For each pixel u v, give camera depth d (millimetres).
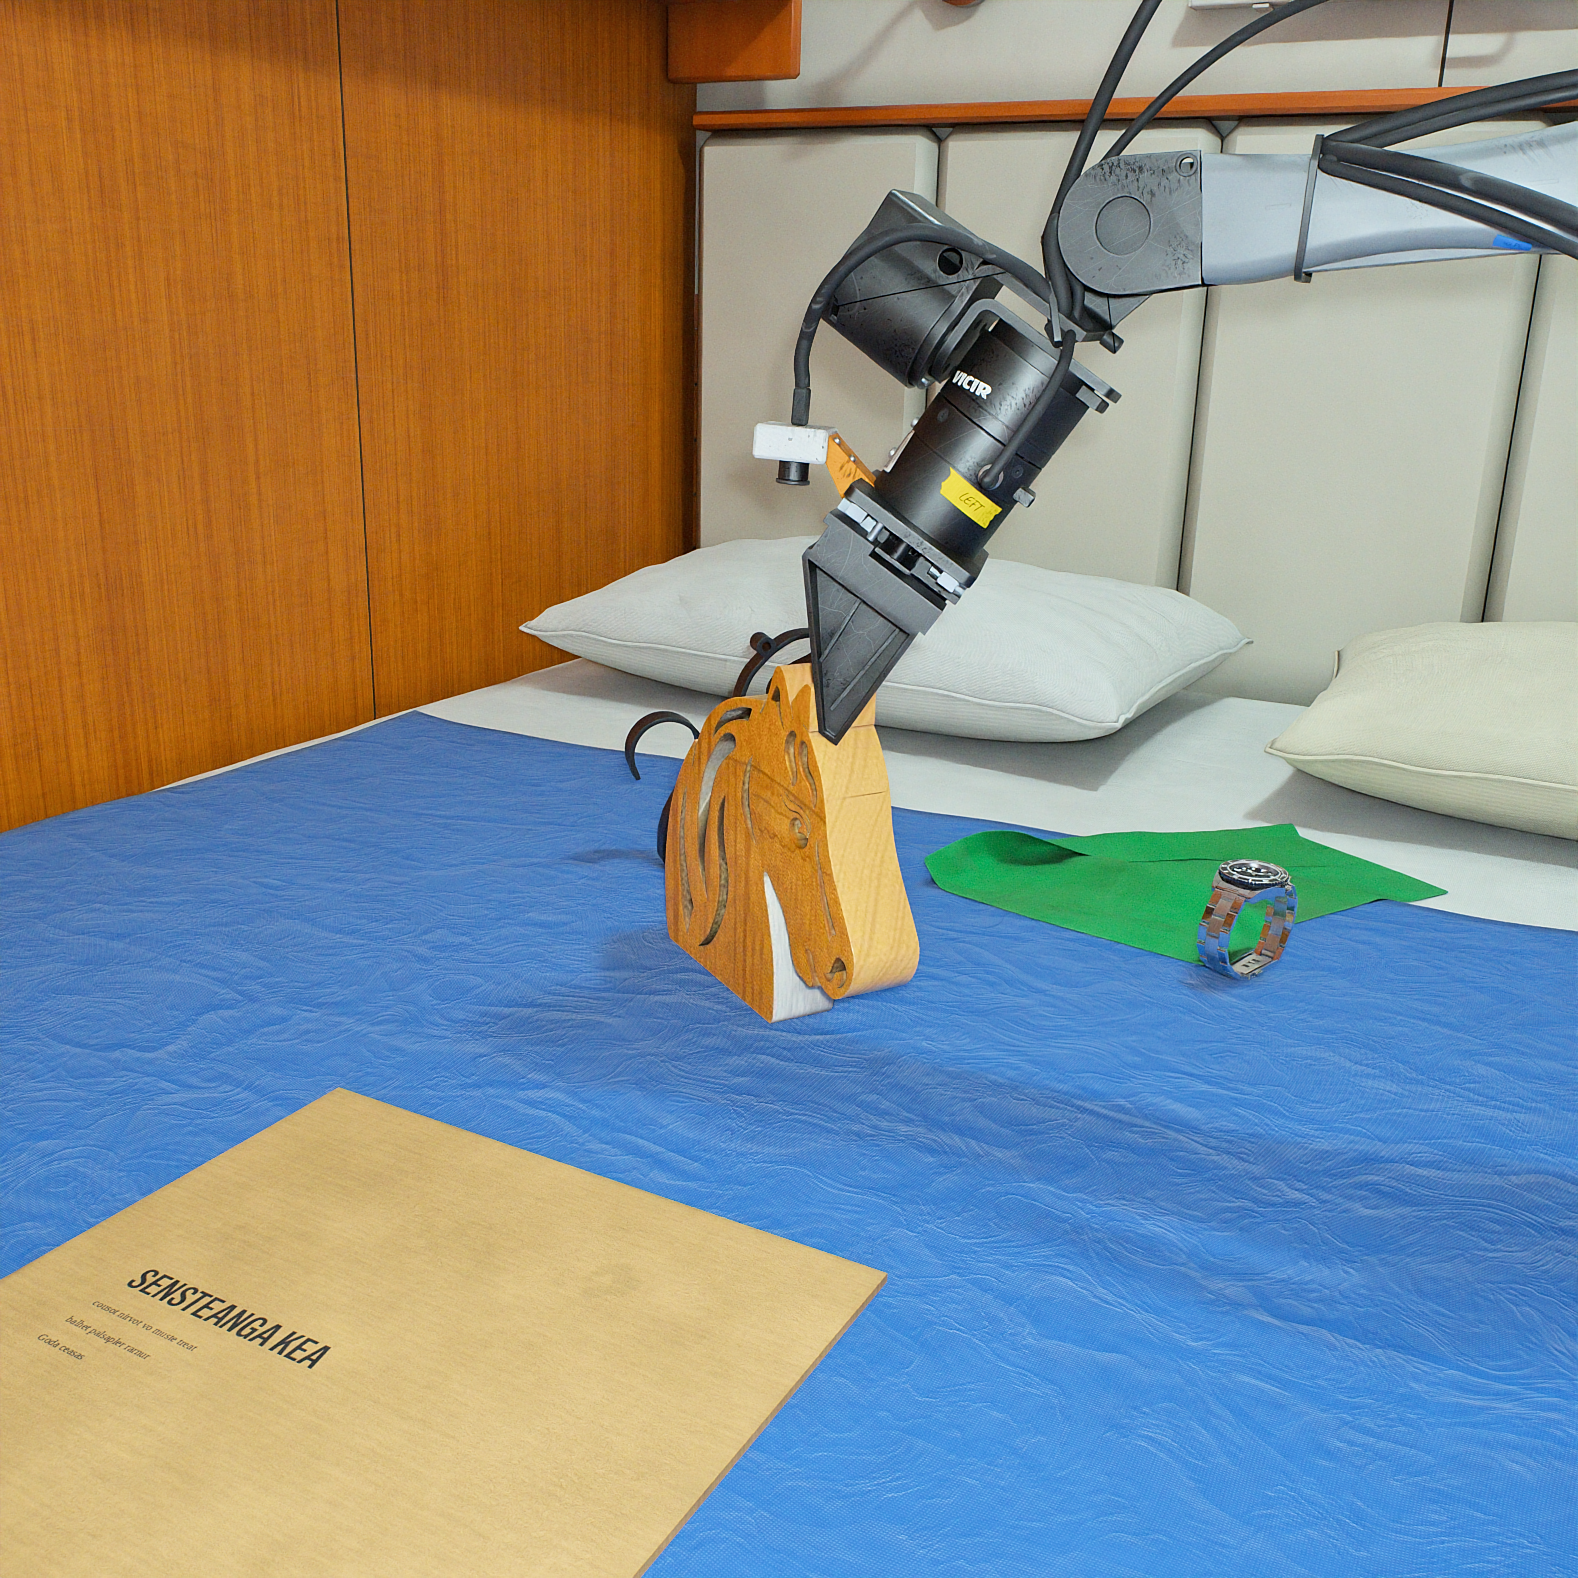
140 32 1200
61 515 1209
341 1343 583
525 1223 661
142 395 1255
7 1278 616
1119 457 1666
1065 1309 622
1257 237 660
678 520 1978
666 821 1073
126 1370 566
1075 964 945
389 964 919
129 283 1228
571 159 1676
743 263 1821
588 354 1758
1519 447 1490
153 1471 518
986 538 755
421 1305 606
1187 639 1483
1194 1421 561
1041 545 1732
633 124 1761
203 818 1156
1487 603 1544
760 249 1806
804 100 1796
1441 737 1163
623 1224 663
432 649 1611
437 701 1543
